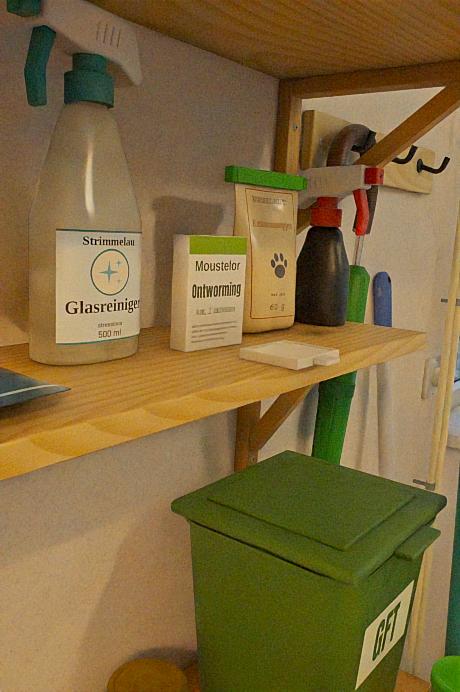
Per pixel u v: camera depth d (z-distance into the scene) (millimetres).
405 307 1107
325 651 543
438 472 1282
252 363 468
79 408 334
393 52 583
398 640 651
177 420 367
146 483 643
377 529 579
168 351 496
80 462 569
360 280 828
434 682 577
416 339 646
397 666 670
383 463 1016
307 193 670
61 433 301
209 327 512
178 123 601
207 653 632
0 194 467
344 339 596
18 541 528
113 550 620
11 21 453
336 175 647
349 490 654
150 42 559
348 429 1000
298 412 866
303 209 717
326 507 611
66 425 305
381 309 981
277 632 569
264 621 577
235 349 519
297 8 481
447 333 1193
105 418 323
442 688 566
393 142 645
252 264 578
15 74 462
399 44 558
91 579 602
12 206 477
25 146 478
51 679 581
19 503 523
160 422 356
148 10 503
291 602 553
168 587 698
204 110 627
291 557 537
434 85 624
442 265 1220
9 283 485
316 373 490
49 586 562
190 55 600
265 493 636
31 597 548
